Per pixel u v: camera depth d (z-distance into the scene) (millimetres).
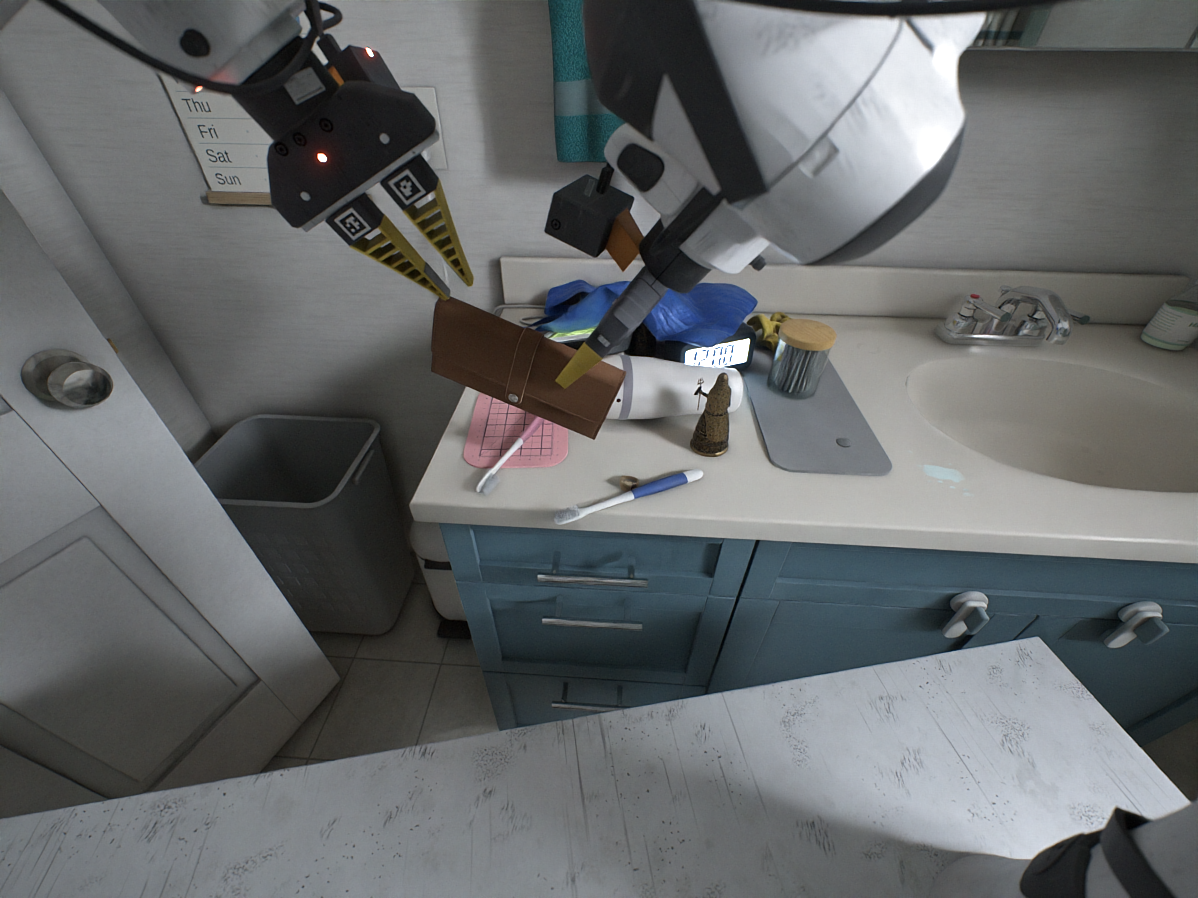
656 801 386
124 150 853
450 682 1226
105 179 886
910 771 403
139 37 257
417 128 319
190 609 832
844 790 393
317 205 348
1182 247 843
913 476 595
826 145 202
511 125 793
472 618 755
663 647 789
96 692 732
